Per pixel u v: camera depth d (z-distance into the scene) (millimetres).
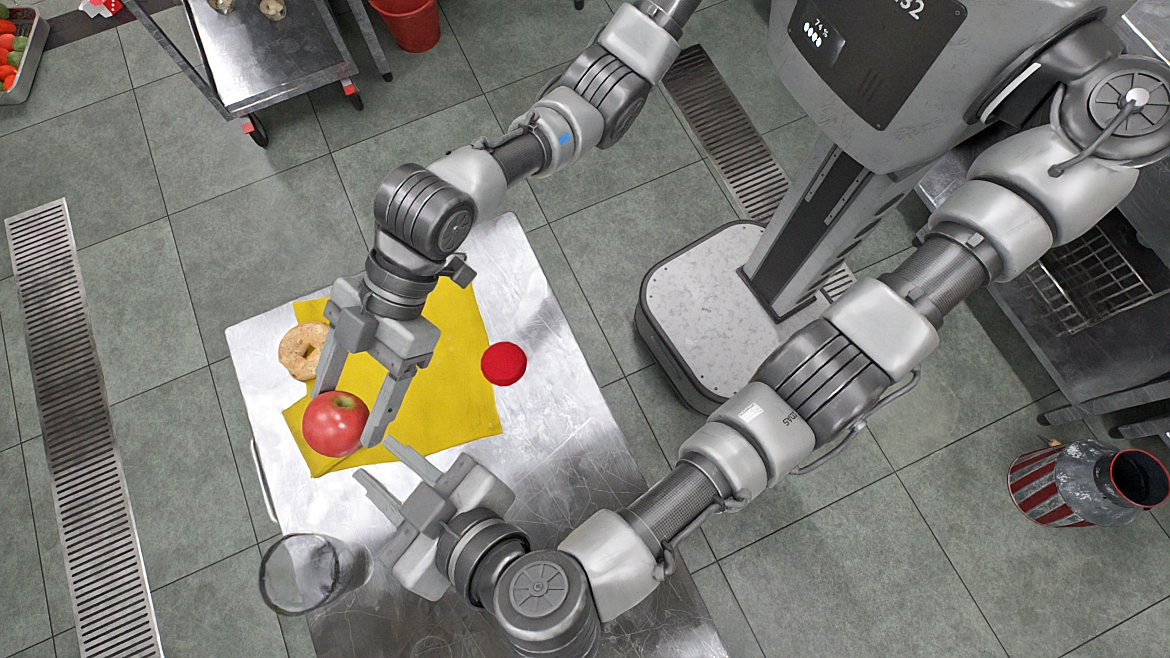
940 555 1635
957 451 1720
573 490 874
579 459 887
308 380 932
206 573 1662
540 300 967
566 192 2008
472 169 584
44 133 2128
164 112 2144
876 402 530
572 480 878
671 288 1615
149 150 2096
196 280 1938
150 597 1646
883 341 538
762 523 1671
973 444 1725
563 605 420
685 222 1964
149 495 1731
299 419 903
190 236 1988
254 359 946
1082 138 505
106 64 2217
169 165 2075
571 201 1997
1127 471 1543
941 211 551
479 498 513
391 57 2198
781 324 1577
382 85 2160
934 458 1715
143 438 1783
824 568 1632
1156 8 1120
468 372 931
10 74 2147
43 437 1787
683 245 1939
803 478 1706
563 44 2199
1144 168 503
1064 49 510
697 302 1601
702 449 509
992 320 1838
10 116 2154
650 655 806
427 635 819
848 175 1057
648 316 1594
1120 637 1565
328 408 633
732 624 1594
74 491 1736
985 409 1755
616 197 1998
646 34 711
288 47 1989
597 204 1992
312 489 883
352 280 617
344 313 581
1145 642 1560
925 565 1629
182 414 1803
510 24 2233
